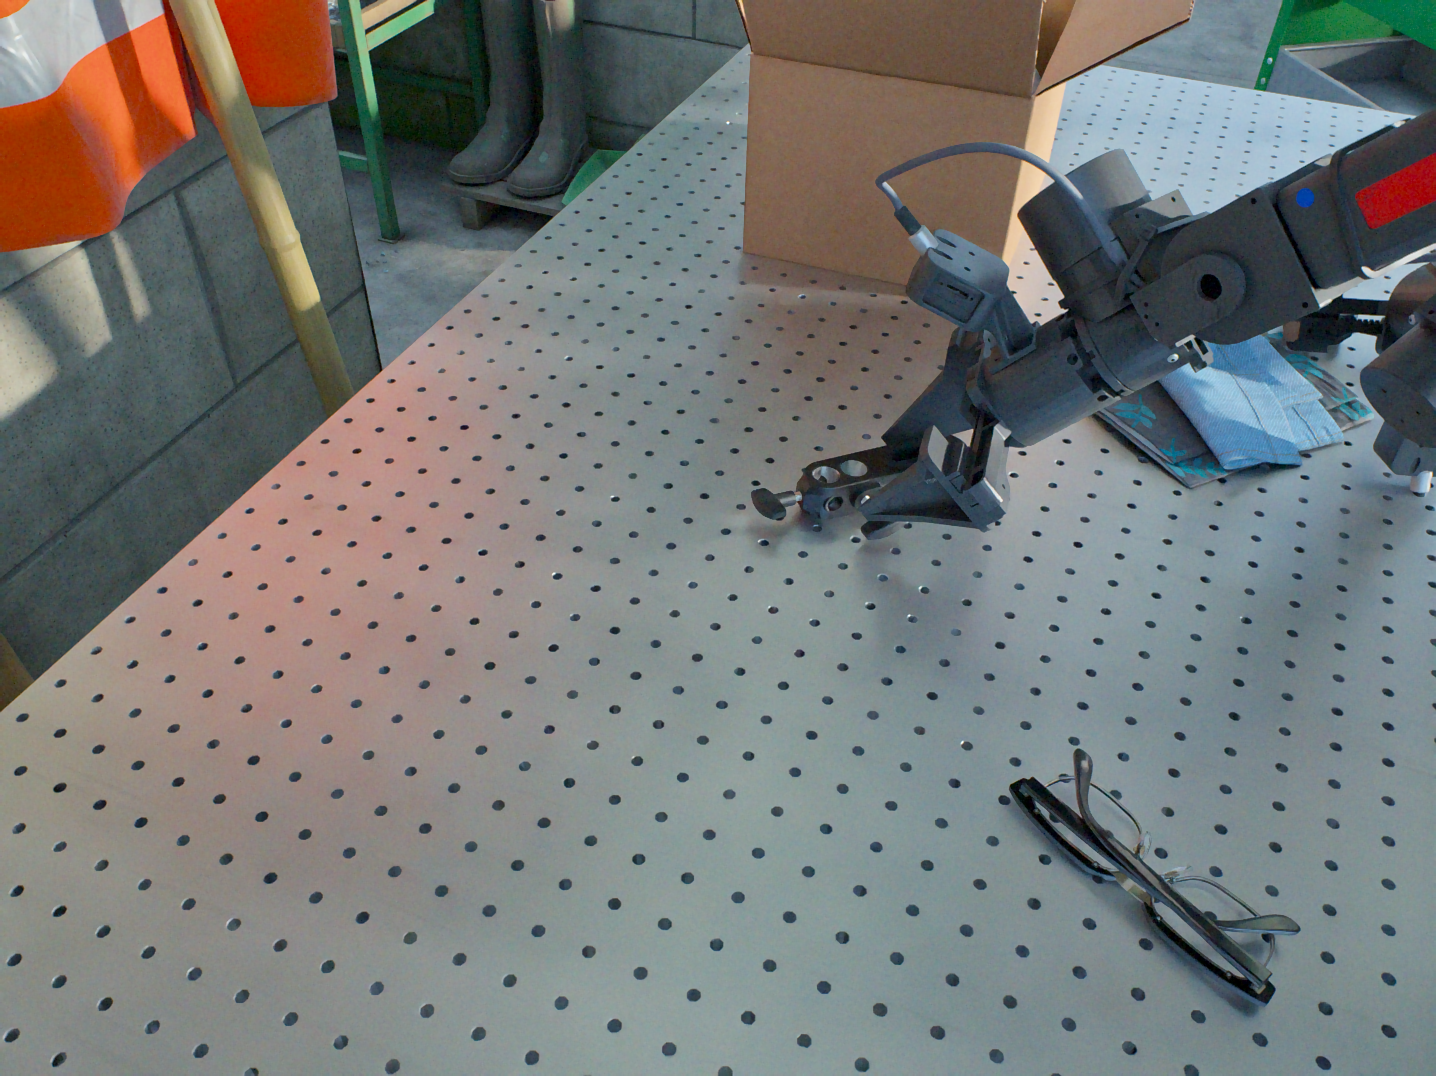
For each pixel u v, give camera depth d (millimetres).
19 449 955
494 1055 484
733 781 586
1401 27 2089
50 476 991
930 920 532
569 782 588
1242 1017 502
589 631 659
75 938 518
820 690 630
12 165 789
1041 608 679
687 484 755
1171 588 693
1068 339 628
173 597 672
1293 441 788
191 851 551
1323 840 567
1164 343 580
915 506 687
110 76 854
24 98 764
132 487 1081
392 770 587
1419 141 461
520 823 566
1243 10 3753
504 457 771
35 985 502
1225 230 537
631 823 567
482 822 566
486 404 814
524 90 2585
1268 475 773
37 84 764
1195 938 528
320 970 509
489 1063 481
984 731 612
